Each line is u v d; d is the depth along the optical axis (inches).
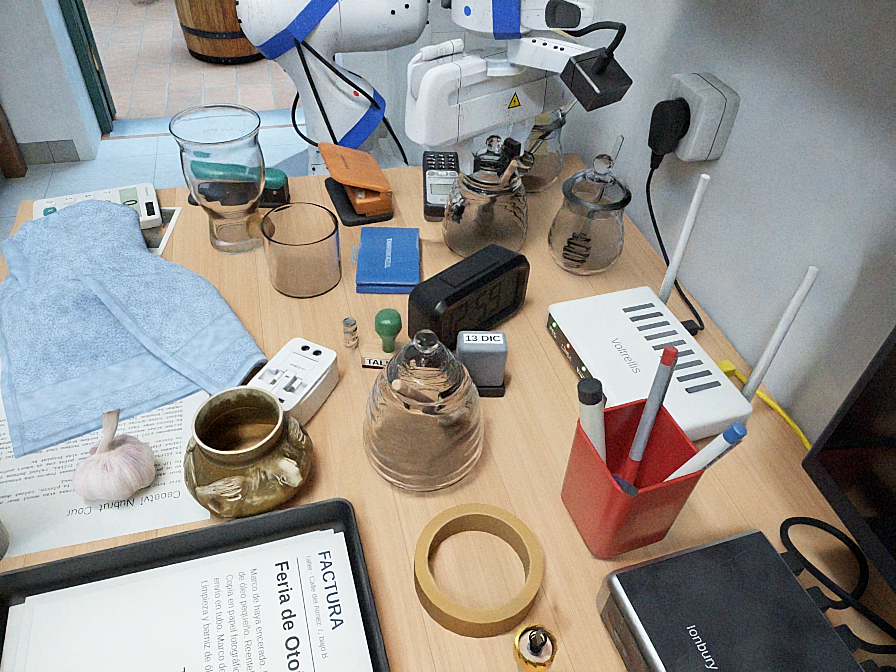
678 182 30.16
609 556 19.65
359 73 93.65
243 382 24.34
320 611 18.05
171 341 24.58
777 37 23.25
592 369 23.92
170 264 27.58
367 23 34.71
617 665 17.71
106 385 23.65
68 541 19.46
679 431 18.87
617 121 34.62
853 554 20.45
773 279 25.13
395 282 27.95
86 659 16.87
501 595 18.95
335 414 23.46
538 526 20.62
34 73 83.22
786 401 25.38
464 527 20.20
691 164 29.04
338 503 19.70
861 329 21.55
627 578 17.35
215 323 25.12
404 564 19.49
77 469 19.61
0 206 82.93
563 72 22.03
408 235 30.44
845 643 17.32
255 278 28.71
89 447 21.89
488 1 22.73
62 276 25.45
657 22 29.98
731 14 25.31
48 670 16.64
